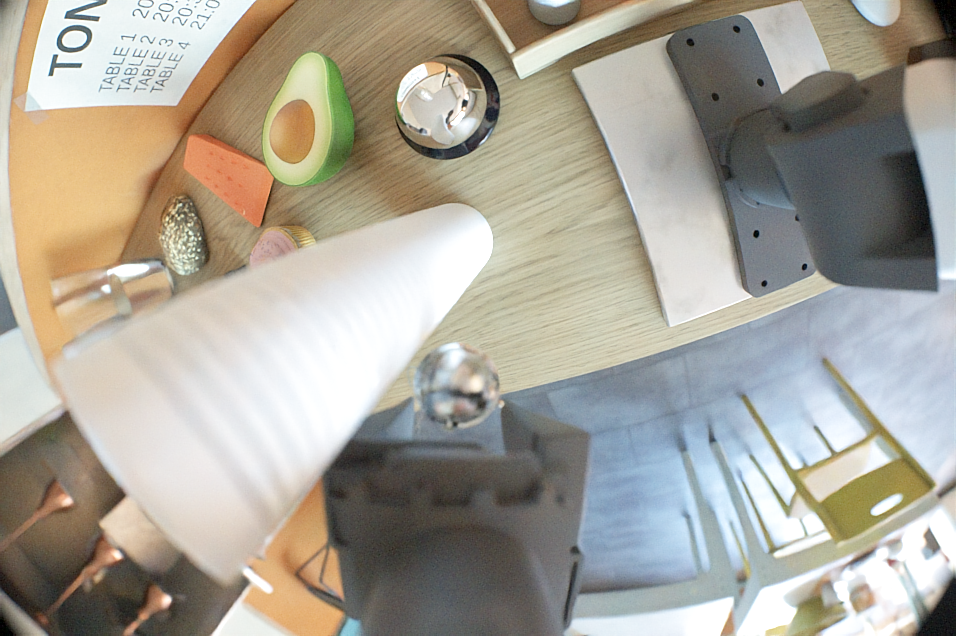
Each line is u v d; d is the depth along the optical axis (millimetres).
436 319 146
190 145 269
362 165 257
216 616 1001
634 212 208
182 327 50
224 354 54
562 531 89
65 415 2267
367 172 259
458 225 192
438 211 199
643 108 178
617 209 219
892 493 357
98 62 124
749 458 1194
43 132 126
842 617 405
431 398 167
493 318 280
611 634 839
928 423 728
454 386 157
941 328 602
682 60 149
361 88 231
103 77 140
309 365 68
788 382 1012
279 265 84
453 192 247
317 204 283
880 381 830
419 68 181
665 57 159
